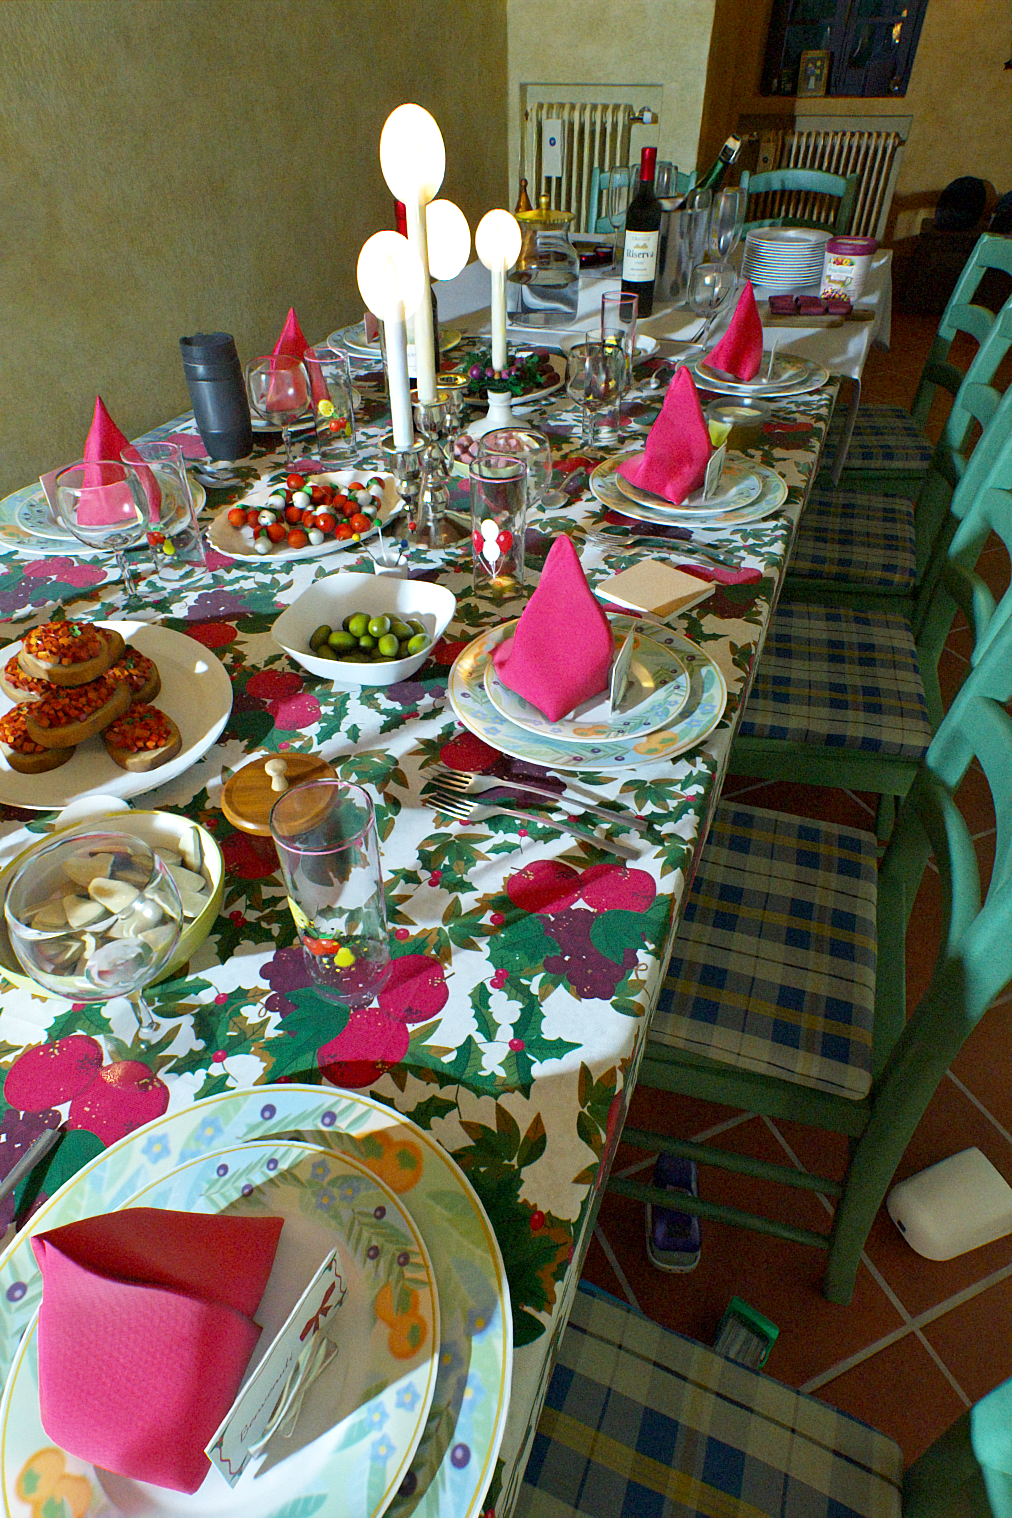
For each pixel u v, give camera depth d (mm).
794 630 1485
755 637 965
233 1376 409
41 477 1130
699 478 1205
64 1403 375
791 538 1197
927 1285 1172
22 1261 465
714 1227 1225
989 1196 1165
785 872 1062
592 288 2211
